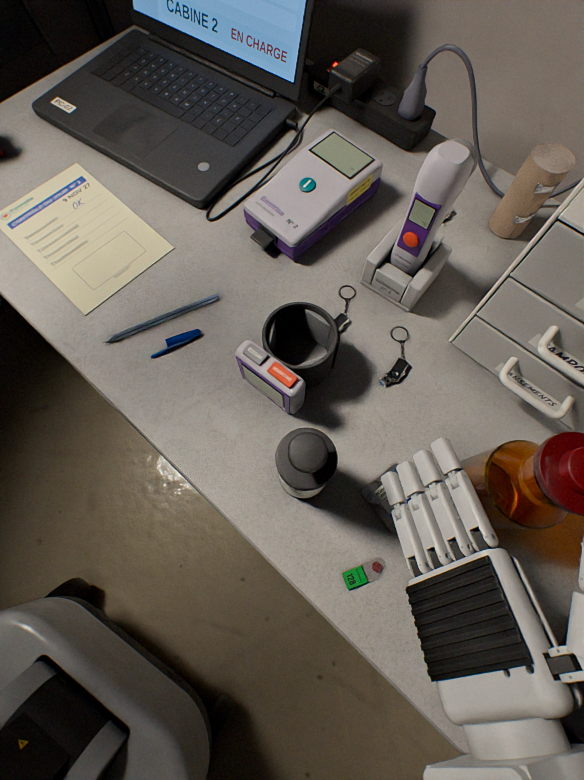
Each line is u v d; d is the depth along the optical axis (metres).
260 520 0.381
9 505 1.093
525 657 0.209
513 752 0.196
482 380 0.433
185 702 0.720
